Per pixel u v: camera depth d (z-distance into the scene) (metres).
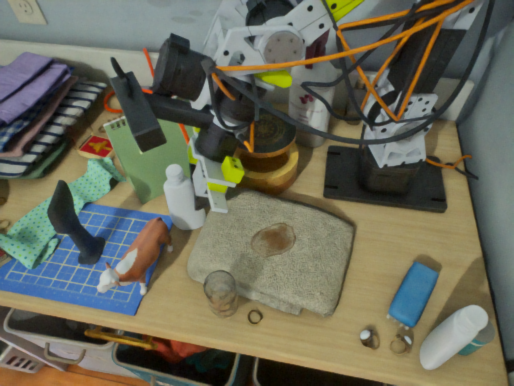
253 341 0.489
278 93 0.786
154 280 0.548
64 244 0.588
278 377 1.178
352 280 0.540
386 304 0.517
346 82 0.395
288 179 0.631
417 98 0.474
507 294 0.519
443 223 0.600
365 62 0.732
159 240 0.522
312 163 0.690
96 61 0.813
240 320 0.507
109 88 0.856
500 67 0.636
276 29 0.367
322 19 0.375
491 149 0.627
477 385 0.450
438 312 0.508
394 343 0.483
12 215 0.630
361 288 0.532
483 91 0.691
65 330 1.209
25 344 1.094
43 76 0.704
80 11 0.765
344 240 0.557
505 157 0.577
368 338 0.470
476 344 0.435
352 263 0.558
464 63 0.695
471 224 0.597
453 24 0.406
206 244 0.531
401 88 0.484
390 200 0.619
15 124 0.658
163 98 0.428
